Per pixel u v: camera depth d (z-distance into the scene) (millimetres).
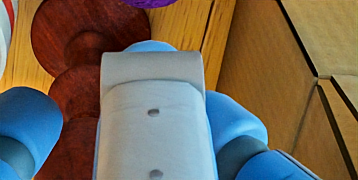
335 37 293
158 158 104
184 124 112
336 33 296
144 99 118
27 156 184
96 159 113
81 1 379
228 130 185
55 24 384
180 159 104
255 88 342
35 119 193
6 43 299
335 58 276
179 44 417
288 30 299
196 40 416
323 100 253
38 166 192
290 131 285
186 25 409
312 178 170
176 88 121
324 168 239
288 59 295
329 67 269
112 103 118
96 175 107
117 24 386
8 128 185
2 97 198
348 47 286
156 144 107
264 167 173
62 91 332
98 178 104
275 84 310
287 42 298
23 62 412
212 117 190
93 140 281
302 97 274
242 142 183
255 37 350
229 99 200
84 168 271
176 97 119
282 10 311
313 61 271
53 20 383
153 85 122
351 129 468
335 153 230
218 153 185
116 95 120
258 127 191
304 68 274
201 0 400
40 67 415
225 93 406
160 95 119
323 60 273
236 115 190
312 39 288
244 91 363
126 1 333
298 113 278
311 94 269
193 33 413
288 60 295
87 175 269
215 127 188
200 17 407
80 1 379
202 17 407
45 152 194
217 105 194
